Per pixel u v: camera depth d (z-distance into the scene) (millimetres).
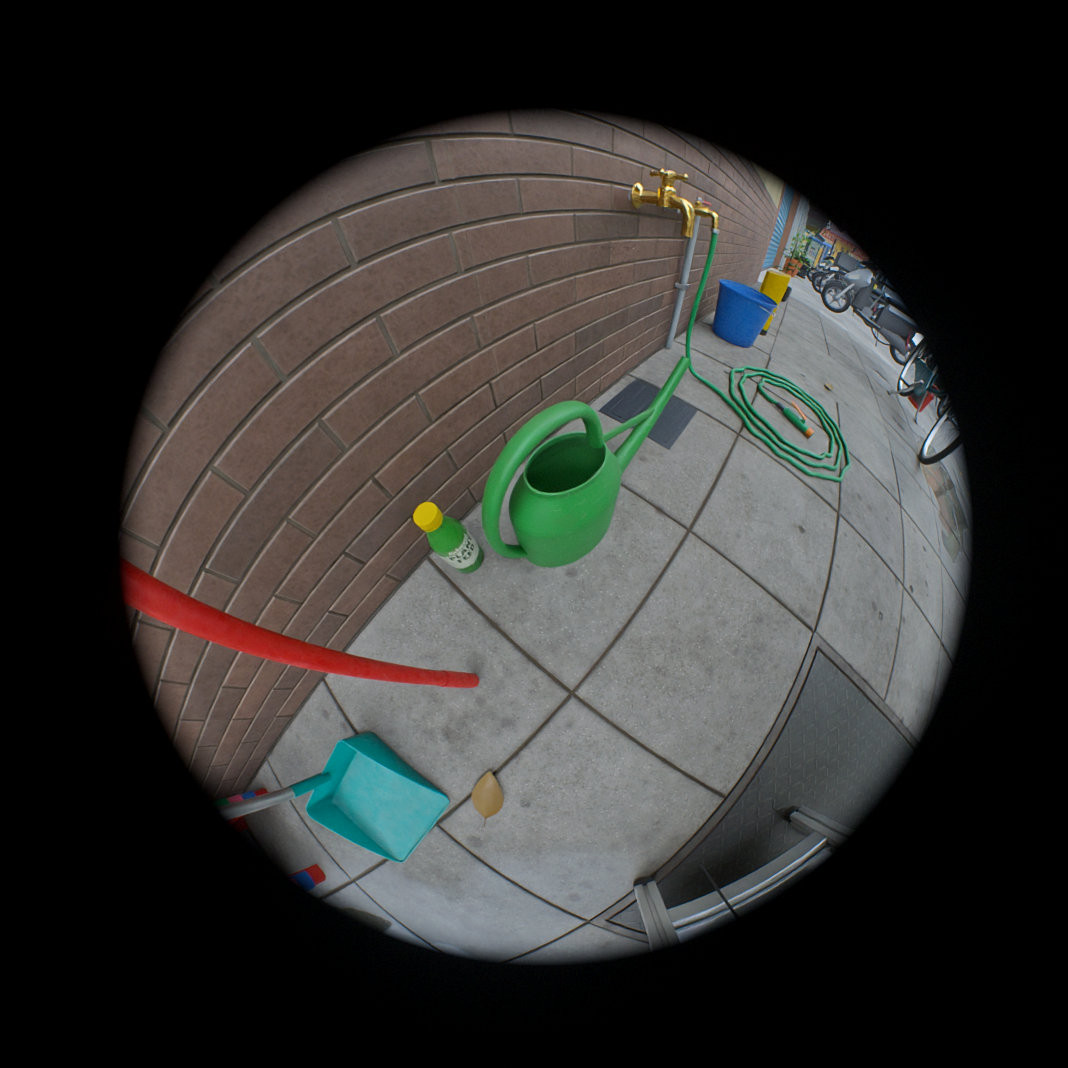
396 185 95
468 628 472
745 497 539
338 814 280
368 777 343
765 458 585
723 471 573
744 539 498
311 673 398
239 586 212
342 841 260
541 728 395
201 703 165
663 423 639
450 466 445
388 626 481
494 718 402
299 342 151
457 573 517
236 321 87
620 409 669
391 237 139
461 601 494
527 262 272
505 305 305
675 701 389
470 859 273
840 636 374
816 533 484
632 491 569
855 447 593
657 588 476
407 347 251
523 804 330
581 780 346
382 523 391
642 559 500
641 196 222
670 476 574
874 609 376
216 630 81
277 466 204
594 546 502
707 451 600
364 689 427
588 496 356
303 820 269
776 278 626
